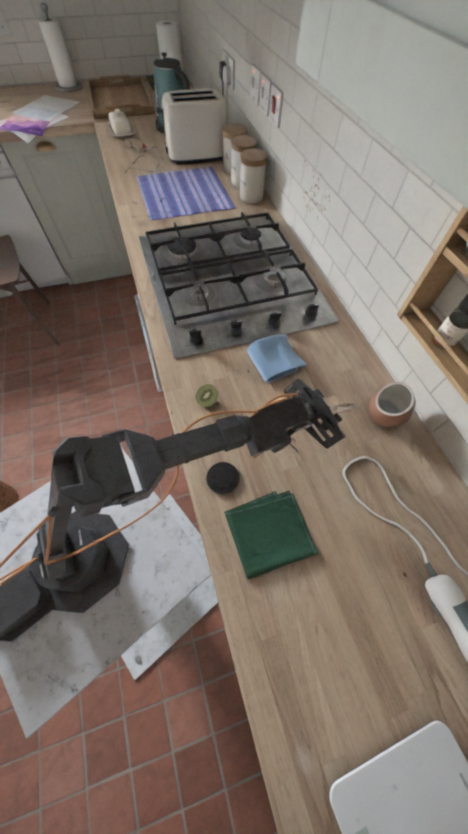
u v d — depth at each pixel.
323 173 0.913
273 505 0.675
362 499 0.690
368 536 0.654
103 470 0.397
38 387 1.902
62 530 0.469
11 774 1.120
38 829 1.060
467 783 0.471
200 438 0.461
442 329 0.604
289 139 1.034
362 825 0.449
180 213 1.196
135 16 1.697
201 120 1.267
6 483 1.579
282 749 0.498
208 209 1.213
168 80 1.368
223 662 1.285
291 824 0.460
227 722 1.198
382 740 0.505
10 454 1.694
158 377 1.060
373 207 0.766
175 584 0.682
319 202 0.968
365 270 0.851
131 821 1.073
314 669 0.547
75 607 0.650
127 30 1.729
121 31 1.726
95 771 1.129
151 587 0.678
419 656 0.558
